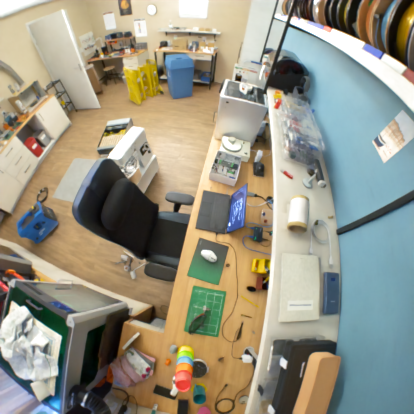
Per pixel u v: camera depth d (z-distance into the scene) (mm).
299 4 490
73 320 454
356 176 465
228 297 948
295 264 456
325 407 198
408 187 257
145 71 2488
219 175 1208
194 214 1157
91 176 626
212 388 693
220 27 2286
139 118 2687
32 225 1361
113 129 2389
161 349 777
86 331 520
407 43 83
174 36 2524
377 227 350
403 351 158
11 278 625
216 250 1063
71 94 2422
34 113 1630
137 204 1012
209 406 634
